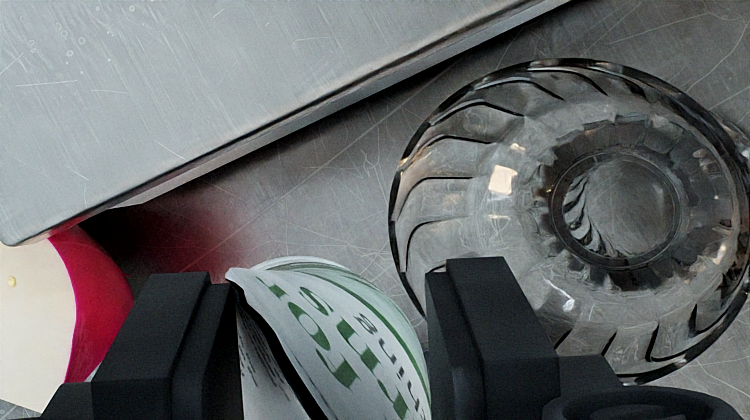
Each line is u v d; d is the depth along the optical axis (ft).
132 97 1.569
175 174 1.593
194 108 1.543
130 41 1.563
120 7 1.563
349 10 1.466
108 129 1.585
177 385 0.370
